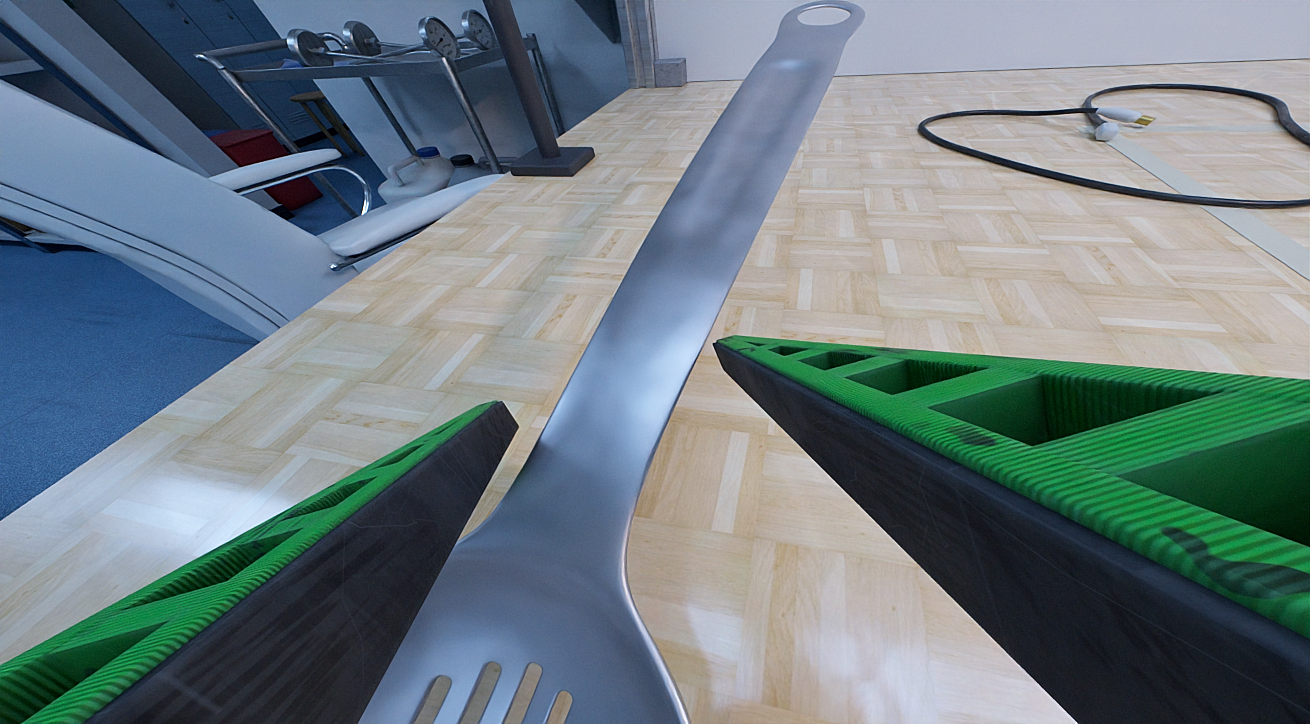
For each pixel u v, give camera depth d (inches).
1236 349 6.63
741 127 4.23
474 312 8.84
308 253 24.54
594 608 2.74
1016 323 7.43
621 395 2.75
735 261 3.21
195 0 104.64
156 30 99.43
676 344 2.88
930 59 21.58
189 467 6.36
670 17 22.14
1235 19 18.32
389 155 64.57
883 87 20.51
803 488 5.42
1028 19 19.58
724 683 4.01
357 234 24.49
